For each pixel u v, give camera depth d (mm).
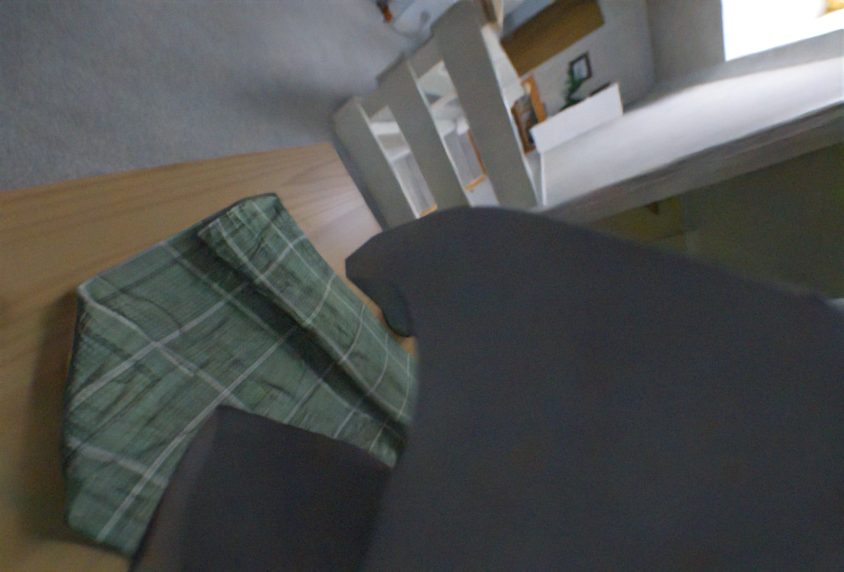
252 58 1110
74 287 121
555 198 1261
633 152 1299
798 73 1125
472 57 1049
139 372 128
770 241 1917
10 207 110
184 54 883
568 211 1105
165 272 150
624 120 2288
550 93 3550
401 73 1164
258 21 1176
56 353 113
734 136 836
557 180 1553
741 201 2135
